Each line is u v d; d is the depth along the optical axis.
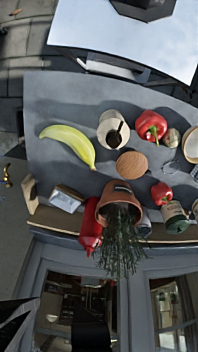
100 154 0.421
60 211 0.575
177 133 0.320
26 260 0.471
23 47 0.718
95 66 0.721
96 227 0.417
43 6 0.495
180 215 0.442
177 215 0.445
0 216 0.569
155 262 0.627
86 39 0.254
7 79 0.880
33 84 0.289
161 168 0.443
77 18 0.211
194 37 0.216
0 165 0.891
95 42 0.260
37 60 0.813
